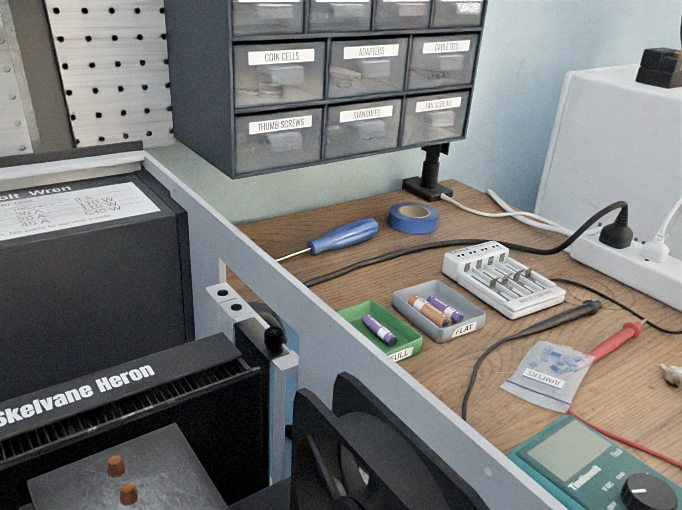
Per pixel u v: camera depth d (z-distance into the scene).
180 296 0.418
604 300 0.653
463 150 1.028
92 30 0.605
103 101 0.638
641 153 0.869
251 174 0.600
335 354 0.274
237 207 0.815
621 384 0.547
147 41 0.638
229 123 0.566
